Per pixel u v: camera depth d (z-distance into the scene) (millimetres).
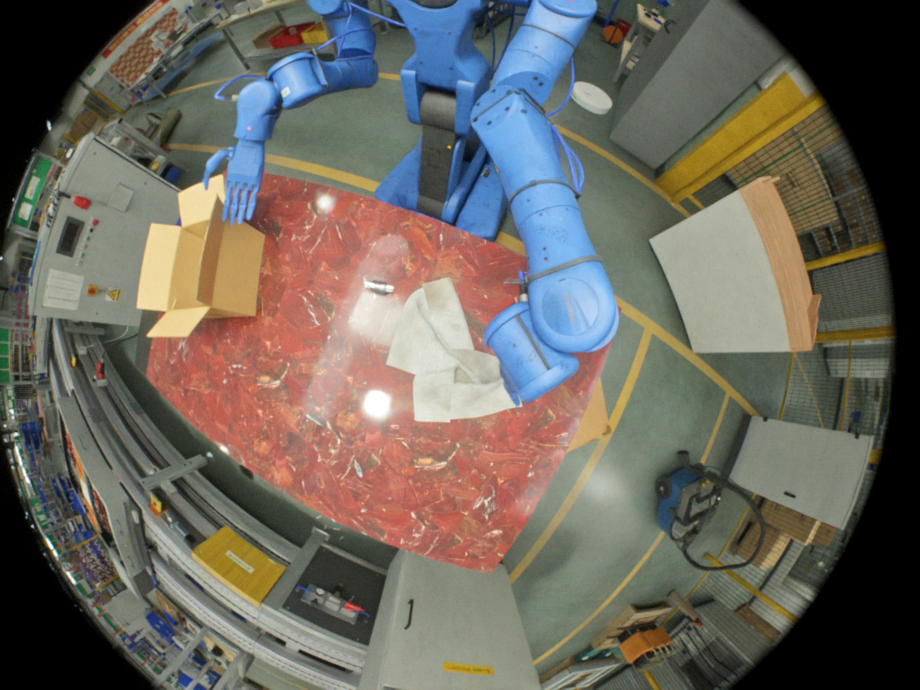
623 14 1196
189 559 618
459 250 625
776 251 525
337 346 617
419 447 609
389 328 619
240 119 282
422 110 581
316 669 638
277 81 266
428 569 1001
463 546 598
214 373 615
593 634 1286
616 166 1427
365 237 627
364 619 847
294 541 1341
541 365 261
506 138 274
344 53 394
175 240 454
